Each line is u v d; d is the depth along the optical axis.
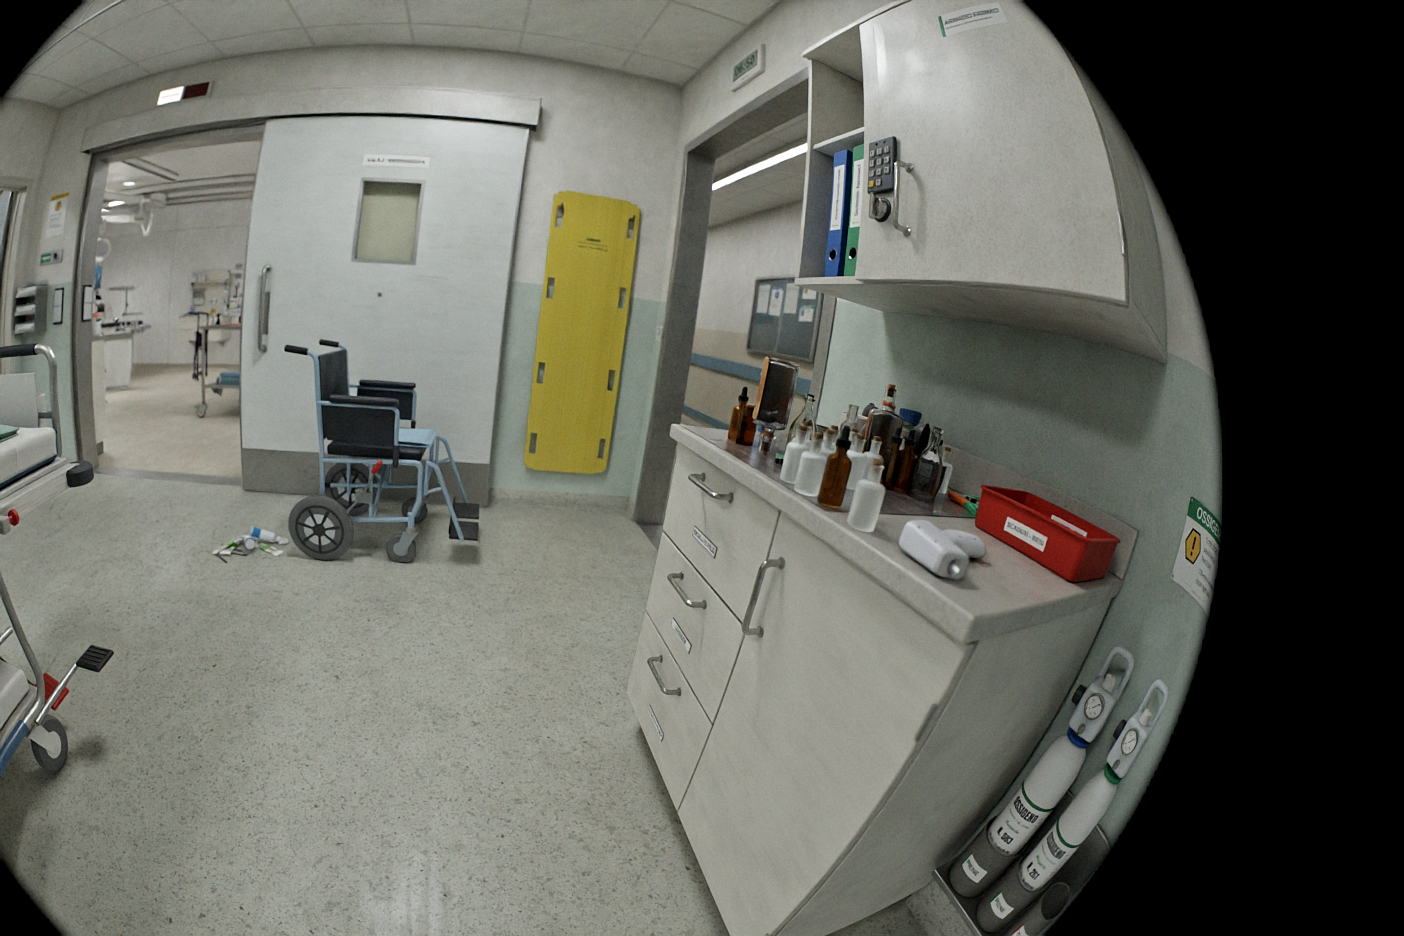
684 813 0.968
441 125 2.360
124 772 0.877
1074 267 0.401
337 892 0.792
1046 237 0.440
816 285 1.066
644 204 2.726
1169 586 0.366
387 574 2.153
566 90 2.450
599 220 2.695
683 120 2.531
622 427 3.119
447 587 2.123
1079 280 0.397
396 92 2.223
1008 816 0.514
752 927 0.631
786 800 0.654
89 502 2.245
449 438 2.903
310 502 2.083
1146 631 0.407
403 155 2.382
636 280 2.860
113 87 1.830
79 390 2.470
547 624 1.950
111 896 0.527
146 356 7.545
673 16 1.749
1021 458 0.770
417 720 1.362
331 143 2.291
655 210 2.745
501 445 3.041
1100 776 0.355
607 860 0.980
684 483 1.167
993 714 0.475
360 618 1.807
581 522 3.023
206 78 2.031
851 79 0.966
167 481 2.745
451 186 2.480
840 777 0.555
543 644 1.819
